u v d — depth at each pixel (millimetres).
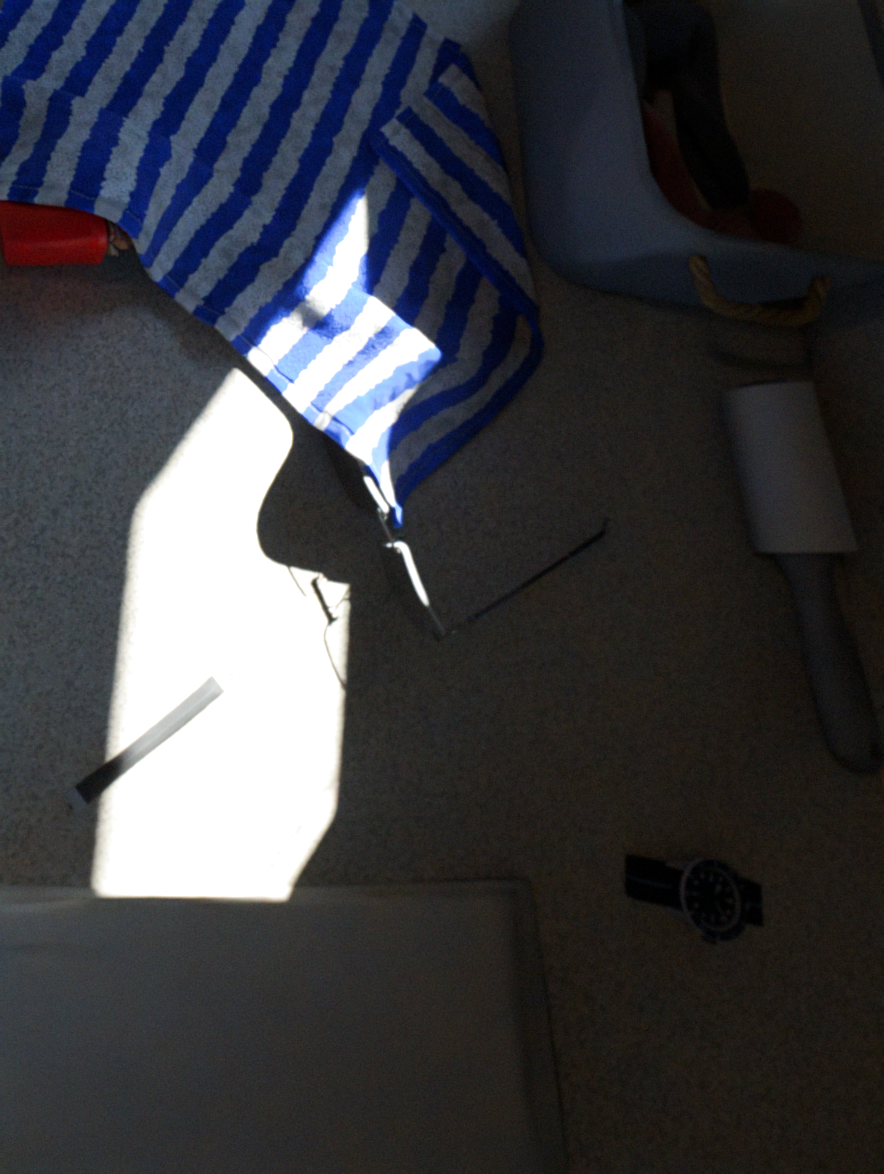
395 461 476
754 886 410
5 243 469
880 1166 383
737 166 522
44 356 496
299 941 397
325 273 505
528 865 419
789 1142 385
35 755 429
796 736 446
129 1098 370
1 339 498
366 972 391
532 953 401
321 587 463
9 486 472
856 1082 394
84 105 507
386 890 411
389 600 462
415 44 568
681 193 524
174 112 546
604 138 461
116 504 472
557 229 506
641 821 429
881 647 450
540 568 471
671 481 492
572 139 492
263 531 471
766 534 457
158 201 480
